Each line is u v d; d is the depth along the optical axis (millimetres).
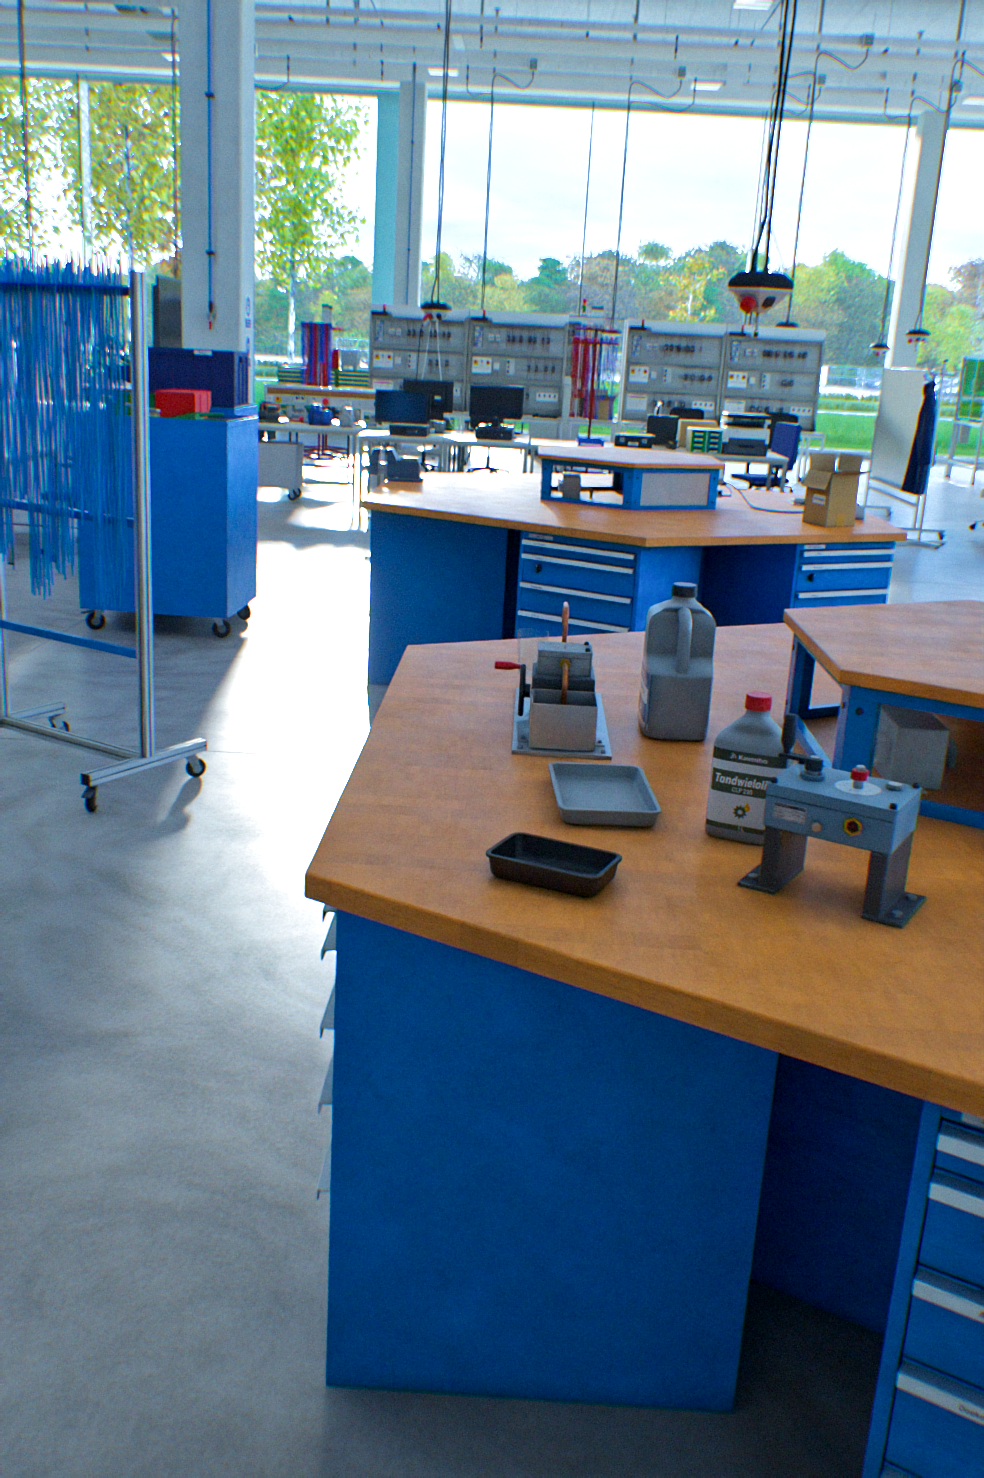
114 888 3872
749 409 18115
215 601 7016
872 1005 1510
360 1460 1939
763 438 12424
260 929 3659
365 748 2358
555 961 1606
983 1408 1451
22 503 4693
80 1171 2566
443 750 2372
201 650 6840
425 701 2693
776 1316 2282
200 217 9640
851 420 40582
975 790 2318
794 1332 2247
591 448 6986
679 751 2449
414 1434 1991
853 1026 1459
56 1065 2928
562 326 17602
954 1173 1440
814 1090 2219
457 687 2818
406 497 6284
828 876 1886
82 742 4778
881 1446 1555
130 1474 1893
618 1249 1989
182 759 5077
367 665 6328
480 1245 1994
